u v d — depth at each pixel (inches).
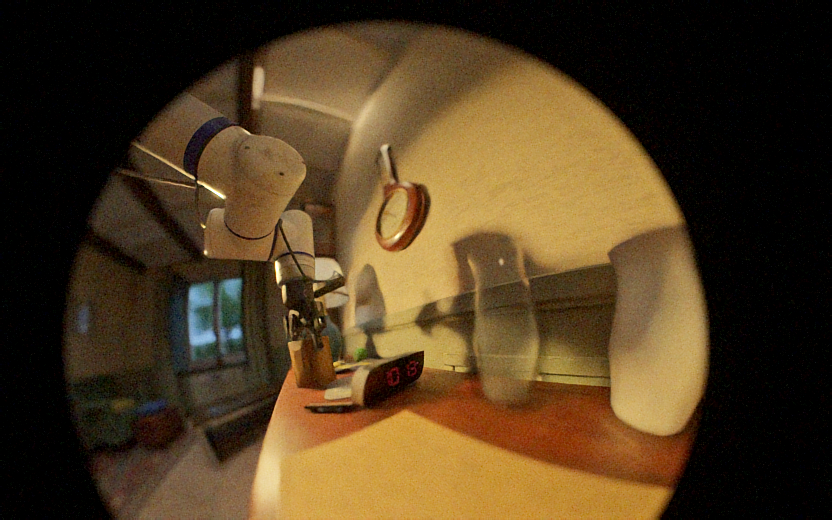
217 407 32.66
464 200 8.81
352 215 27.81
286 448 4.32
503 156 4.55
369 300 25.79
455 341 12.93
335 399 9.08
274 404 63.00
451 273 12.02
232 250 6.62
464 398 7.06
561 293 5.05
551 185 3.31
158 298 28.98
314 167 32.70
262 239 7.37
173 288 36.58
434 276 13.68
